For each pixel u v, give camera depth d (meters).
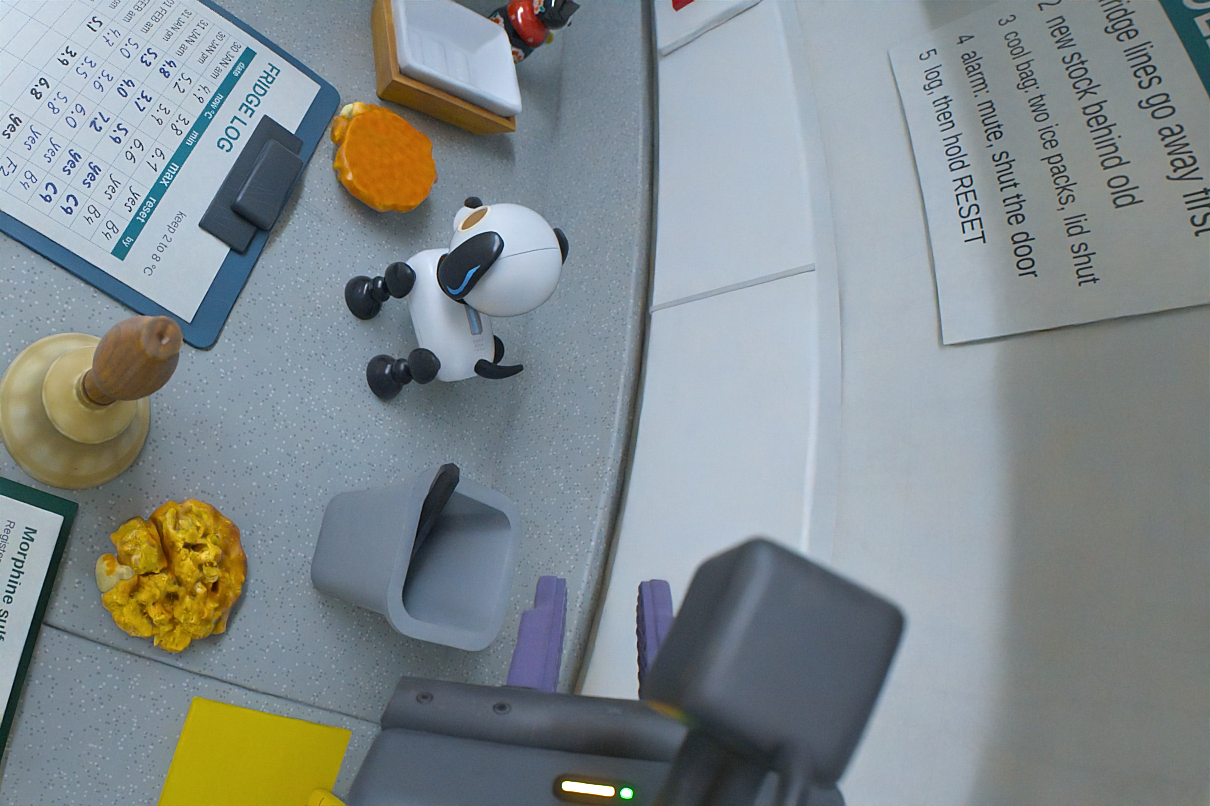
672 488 0.263
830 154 0.248
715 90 0.293
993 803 0.117
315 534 0.368
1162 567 0.091
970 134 0.170
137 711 0.325
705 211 0.286
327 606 0.369
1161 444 0.096
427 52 0.401
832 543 0.206
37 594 0.295
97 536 0.322
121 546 0.307
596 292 0.382
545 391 0.401
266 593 0.355
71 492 0.319
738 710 0.053
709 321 0.269
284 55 0.377
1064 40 0.129
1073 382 0.126
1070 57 0.127
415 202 0.373
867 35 0.228
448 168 0.427
